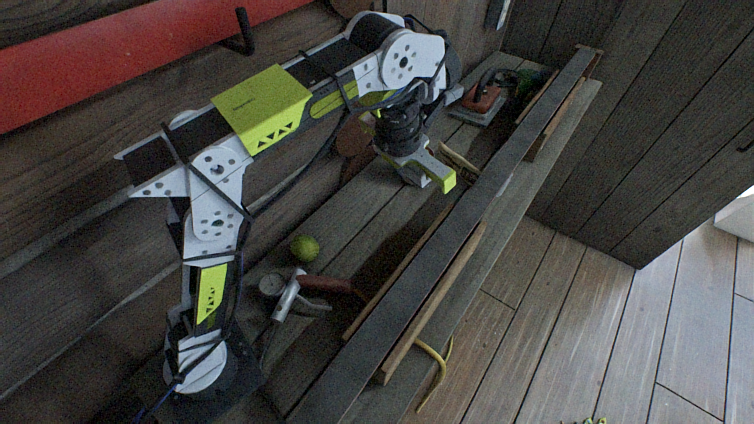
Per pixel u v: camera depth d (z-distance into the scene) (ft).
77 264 1.444
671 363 4.442
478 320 4.826
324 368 1.938
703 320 4.812
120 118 1.284
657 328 4.741
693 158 3.918
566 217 5.513
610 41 3.706
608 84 3.973
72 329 1.531
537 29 4.066
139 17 1.055
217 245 1.130
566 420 4.035
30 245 1.348
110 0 1.087
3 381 1.388
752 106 3.339
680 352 4.531
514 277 5.265
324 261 2.363
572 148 4.725
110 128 1.268
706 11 3.127
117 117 1.278
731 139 3.606
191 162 0.863
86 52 0.993
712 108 3.535
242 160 0.965
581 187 5.015
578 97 3.682
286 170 2.220
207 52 1.465
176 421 1.759
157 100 1.361
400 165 1.511
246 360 1.893
